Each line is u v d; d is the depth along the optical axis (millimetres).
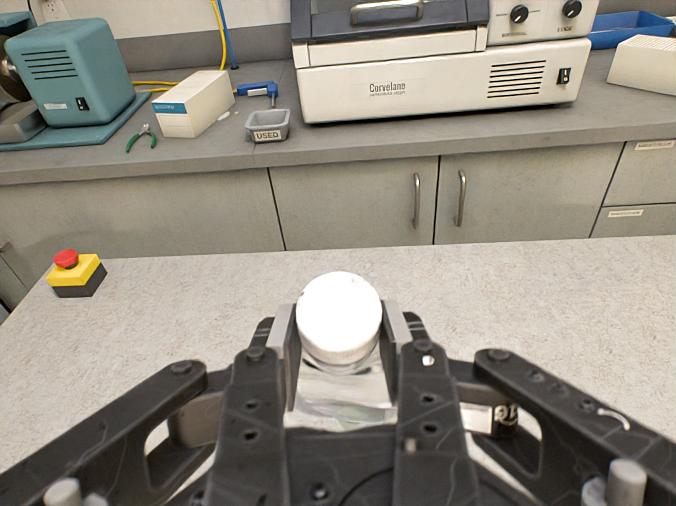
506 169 889
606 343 638
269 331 142
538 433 546
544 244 817
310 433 87
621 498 72
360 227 998
